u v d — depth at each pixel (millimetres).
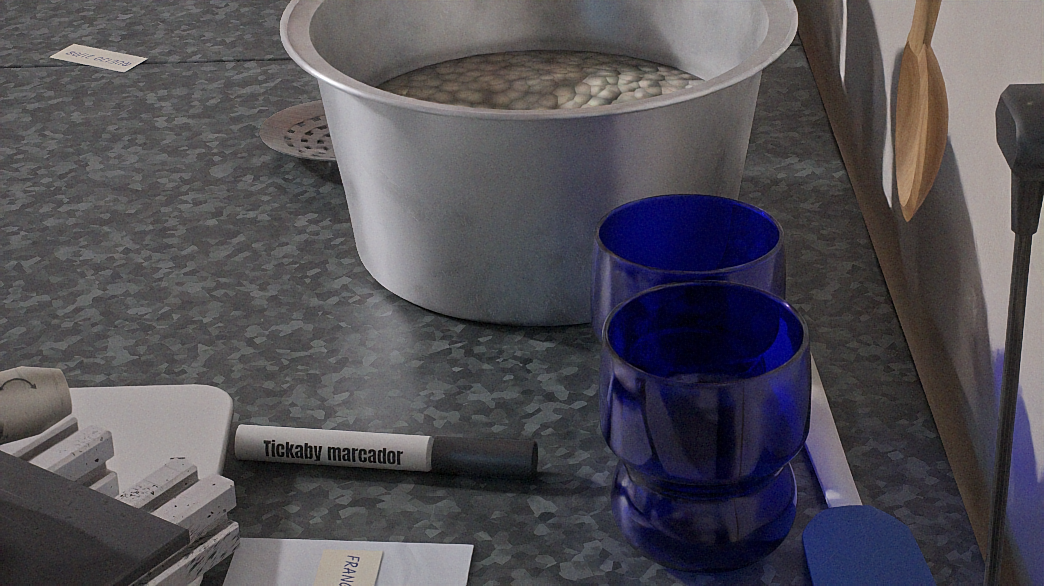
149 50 1427
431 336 1082
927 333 1125
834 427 987
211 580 905
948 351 1071
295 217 1204
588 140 1021
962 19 1016
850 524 913
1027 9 889
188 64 1404
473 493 958
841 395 1023
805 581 895
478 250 1061
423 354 1067
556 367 1053
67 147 1294
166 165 1268
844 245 1159
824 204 1203
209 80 1380
